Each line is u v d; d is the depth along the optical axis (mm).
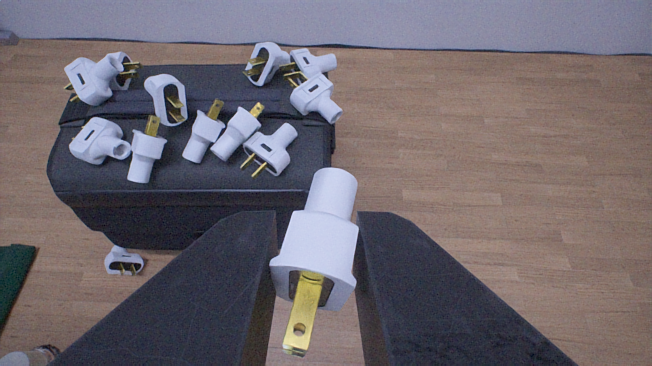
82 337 58
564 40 549
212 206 298
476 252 412
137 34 580
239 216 95
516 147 481
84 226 433
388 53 570
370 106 518
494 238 420
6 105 527
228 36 572
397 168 467
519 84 535
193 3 522
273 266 80
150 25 558
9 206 447
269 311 86
